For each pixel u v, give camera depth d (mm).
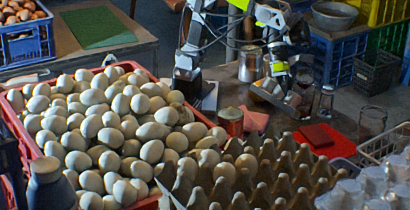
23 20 2126
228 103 1749
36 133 1326
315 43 3680
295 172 1006
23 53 2174
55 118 1257
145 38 2485
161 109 1294
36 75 2177
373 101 3665
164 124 1292
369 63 3824
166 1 3022
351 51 3734
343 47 3661
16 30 2115
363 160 1498
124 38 2467
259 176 993
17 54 2161
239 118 1456
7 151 841
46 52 2238
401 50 4138
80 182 1140
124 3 5182
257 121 1638
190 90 1703
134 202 1125
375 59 3850
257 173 996
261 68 1980
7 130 881
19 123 1321
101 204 1057
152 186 1216
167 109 1286
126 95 1371
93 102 1339
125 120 1296
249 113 1666
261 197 930
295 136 1588
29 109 1370
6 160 879
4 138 921
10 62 2168
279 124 1648
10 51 2139
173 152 1205
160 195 1106
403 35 4069
